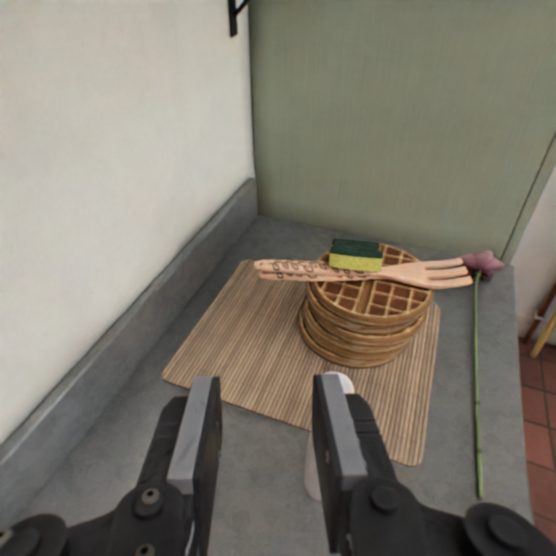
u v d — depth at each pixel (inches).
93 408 22.11
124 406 23.31
